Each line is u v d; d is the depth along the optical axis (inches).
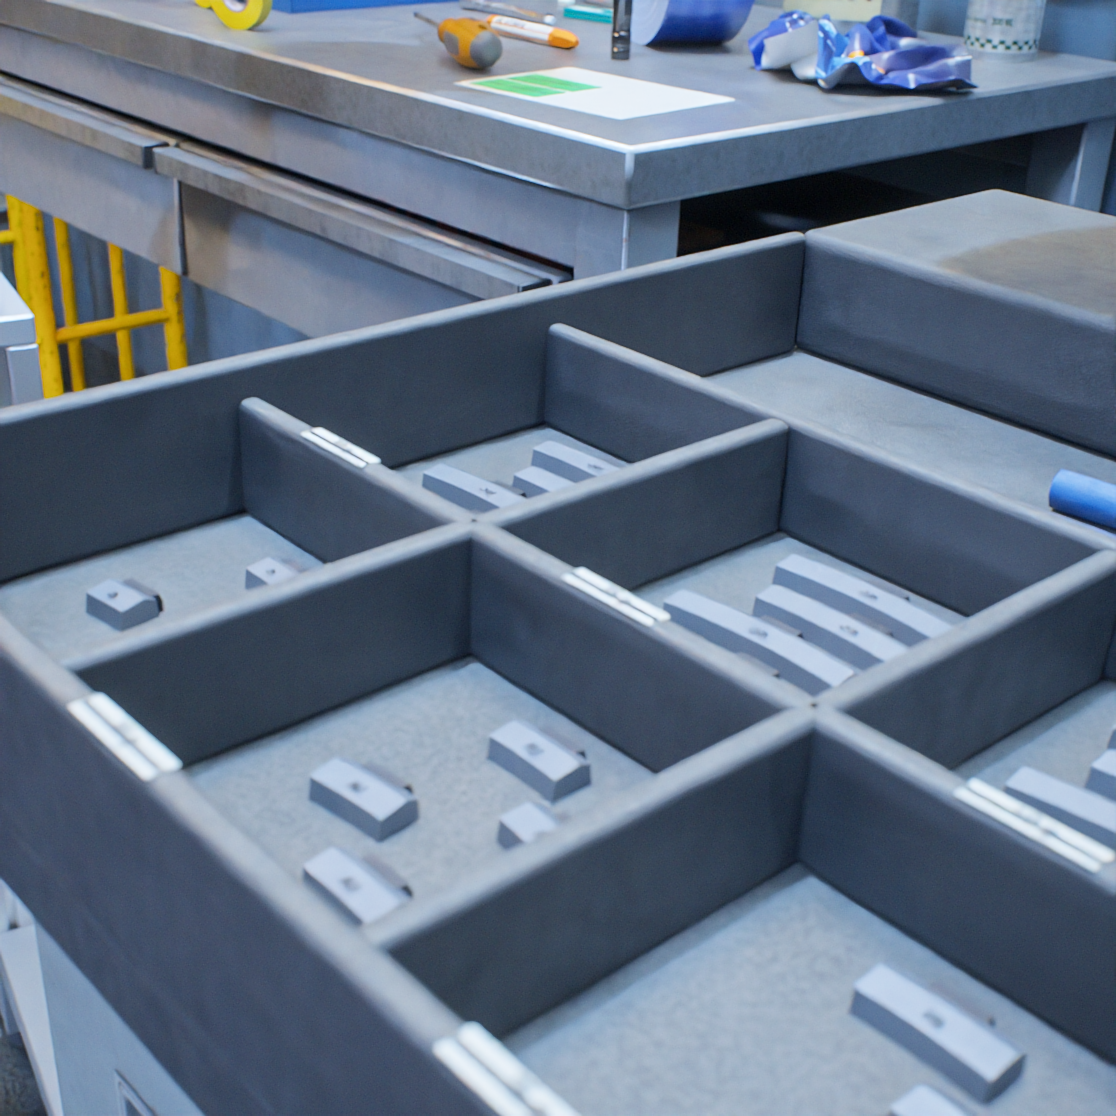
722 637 16.51
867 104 39.39
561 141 35.25
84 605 16.93
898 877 12.31
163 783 10.65
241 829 10.23
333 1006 9.30
